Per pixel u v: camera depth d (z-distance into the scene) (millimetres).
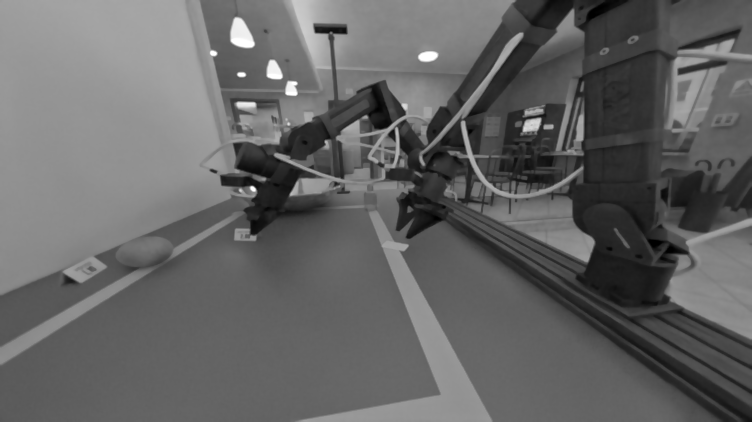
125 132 500
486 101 343
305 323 252
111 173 465
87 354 217
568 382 185
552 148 4487
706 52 198
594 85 219
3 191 318
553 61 4467
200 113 766
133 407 171
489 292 301
